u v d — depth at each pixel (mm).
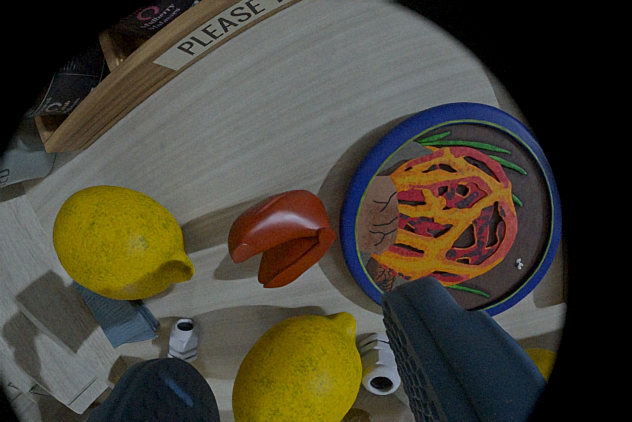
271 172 156
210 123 154
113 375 283
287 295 191
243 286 199
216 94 145
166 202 187
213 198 175
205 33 114
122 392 56
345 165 143
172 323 242
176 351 220
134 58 114
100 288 147
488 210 120
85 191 145
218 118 151
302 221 127
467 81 107
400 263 144
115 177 191
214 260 196
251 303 204
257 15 113
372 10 105
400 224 136
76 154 192
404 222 135
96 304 249
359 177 132
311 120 138
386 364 156
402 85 118
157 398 61
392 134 119
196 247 196
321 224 129
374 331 182
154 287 159
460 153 113
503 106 105
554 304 135
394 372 153
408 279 147
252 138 151
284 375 135
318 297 184
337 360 141
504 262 129
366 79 121
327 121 136
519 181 111
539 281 124
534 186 108
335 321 162
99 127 163
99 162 189
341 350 145
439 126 111
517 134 100
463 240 131
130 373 61
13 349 371
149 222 147
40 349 415
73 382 454
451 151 114
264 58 130
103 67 132
